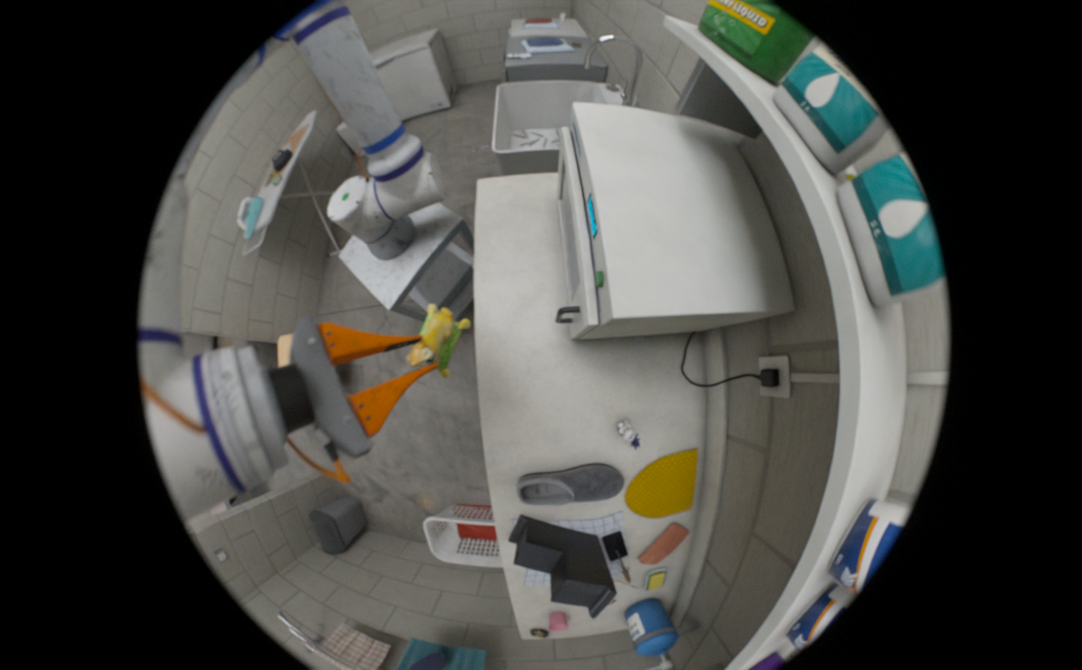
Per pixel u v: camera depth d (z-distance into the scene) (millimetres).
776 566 214
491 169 1631
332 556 891
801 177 102
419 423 1453
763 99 100
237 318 748
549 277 617
